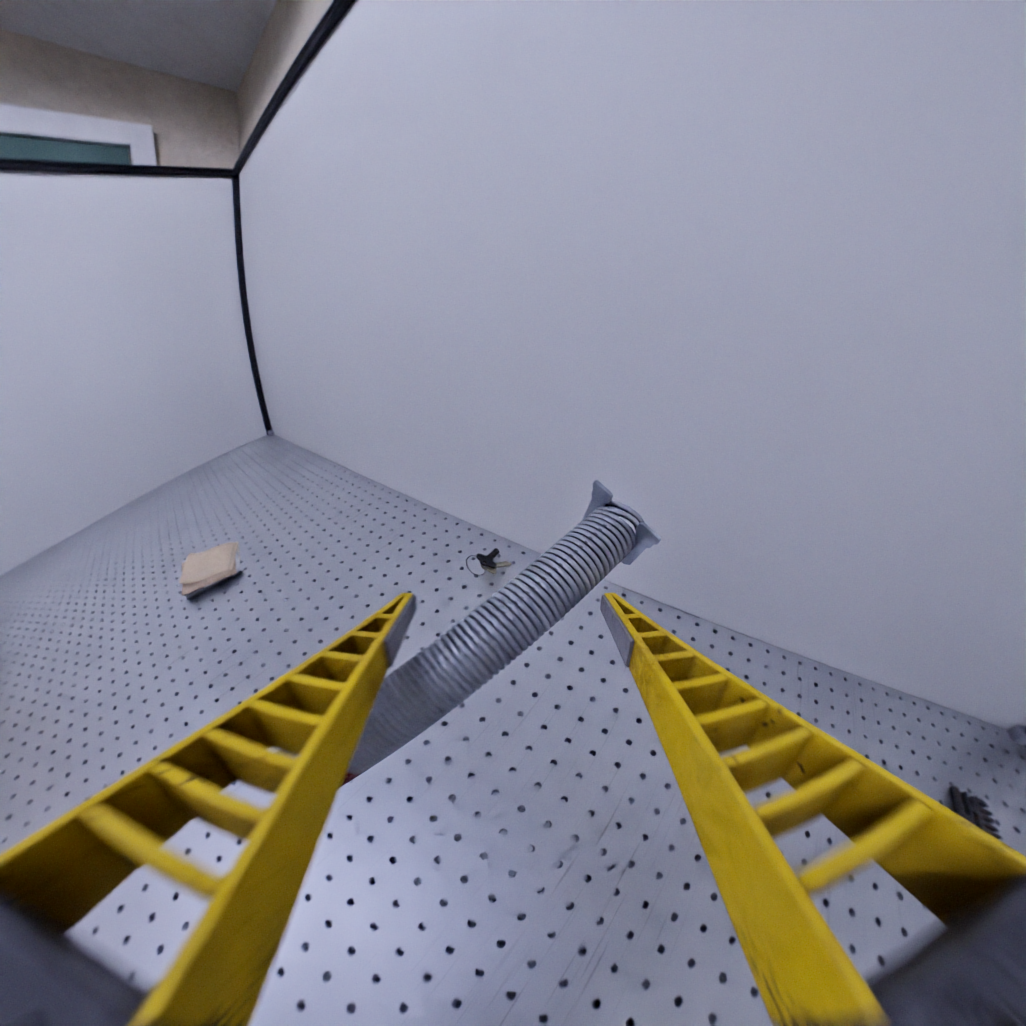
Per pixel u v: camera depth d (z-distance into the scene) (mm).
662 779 209
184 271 526
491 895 142
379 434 575
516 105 186
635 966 85
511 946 104
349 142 294
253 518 542
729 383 239
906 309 114
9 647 175
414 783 214
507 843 174
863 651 230
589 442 350
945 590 152
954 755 120
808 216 129
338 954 86
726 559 311
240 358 802
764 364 213
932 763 126
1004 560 106
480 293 335
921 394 130
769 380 216
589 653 338
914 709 178
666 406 284
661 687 64
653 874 140
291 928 92
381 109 242
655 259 222
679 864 143
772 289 178
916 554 169
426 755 237
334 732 51
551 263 275
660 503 332
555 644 343
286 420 849
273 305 631
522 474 426
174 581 378
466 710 277
